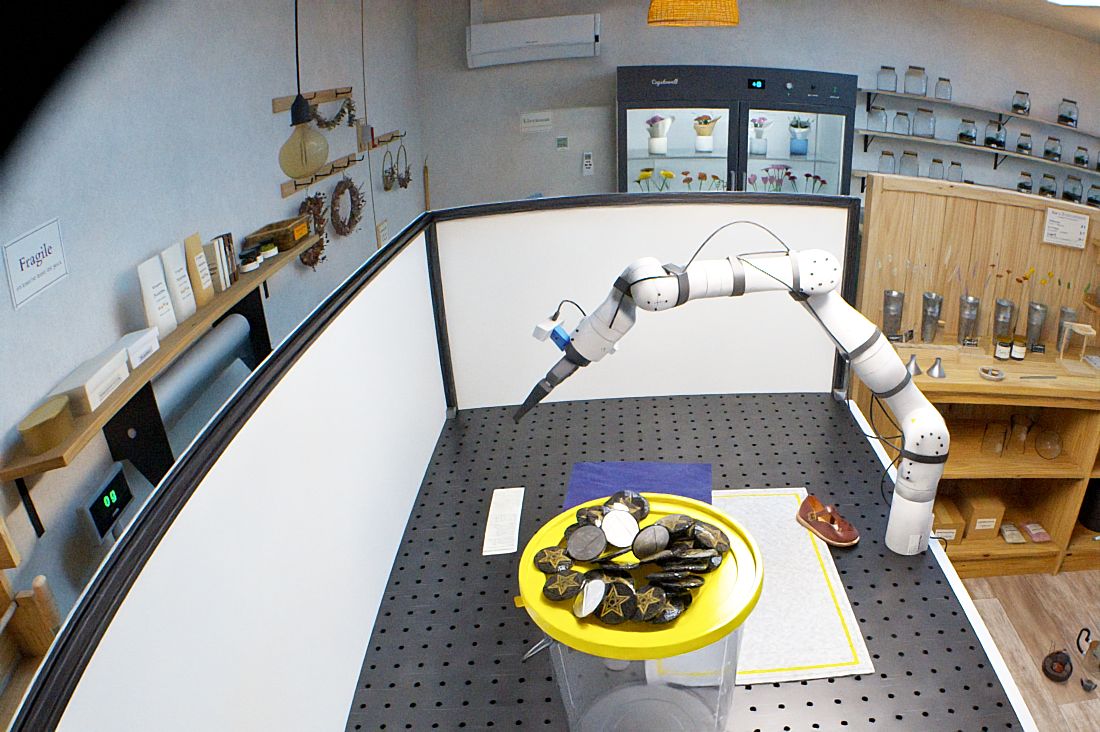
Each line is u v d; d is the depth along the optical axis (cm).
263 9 155.5
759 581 96.8
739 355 220.3
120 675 57.9
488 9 335.8
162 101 119.7
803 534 170.4
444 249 187.0
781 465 194.8
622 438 204.7
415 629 144.1
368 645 140.0
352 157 270.5
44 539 104.4
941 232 253.5
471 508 177.6
